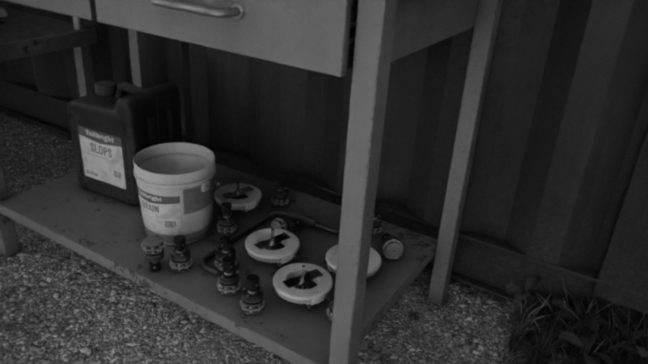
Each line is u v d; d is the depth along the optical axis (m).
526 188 1.398
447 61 1.367
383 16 0.740
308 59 0.804
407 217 1.583
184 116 1.970
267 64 1.655
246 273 1.294
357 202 0.868
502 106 1.370
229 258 1.206
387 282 1.295
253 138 1.816
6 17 1.996
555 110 1.285
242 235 1.421
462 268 1.598
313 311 1.189
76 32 1.868
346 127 1.588
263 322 1.150
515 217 1.446
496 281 1.555
